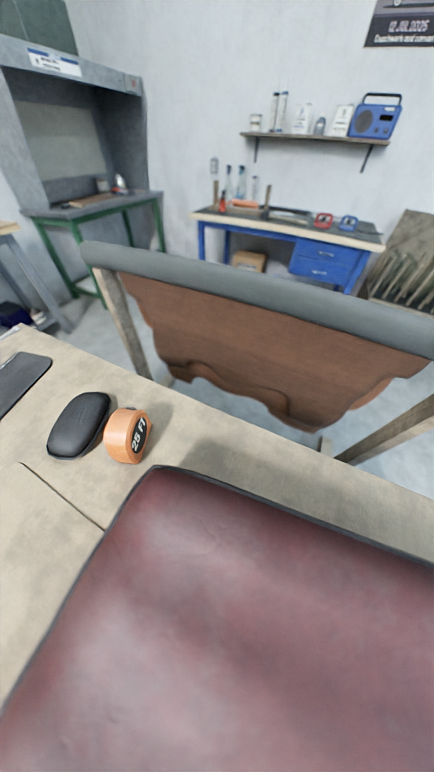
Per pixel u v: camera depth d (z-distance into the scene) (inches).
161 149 71.35
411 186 51.84
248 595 5.41
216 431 13.44
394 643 4.59
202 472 11.77
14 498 10.34
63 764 3.40
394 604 5.06
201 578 5.68
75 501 10.54
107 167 77.79
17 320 59.67
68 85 56.24
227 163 66.78
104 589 5.33
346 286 56.21
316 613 5.03
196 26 46.33
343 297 16.21
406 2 32.81
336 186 59.27
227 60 49.00
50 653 4.84
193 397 55.30
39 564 8.66
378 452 26.74
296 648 4.66
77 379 15.93
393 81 40.77
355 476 11.68
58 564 8.71
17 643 7.03
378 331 15.68
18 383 15.25
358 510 10.53
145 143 71.83
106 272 26.31
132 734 3.83
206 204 79.62
